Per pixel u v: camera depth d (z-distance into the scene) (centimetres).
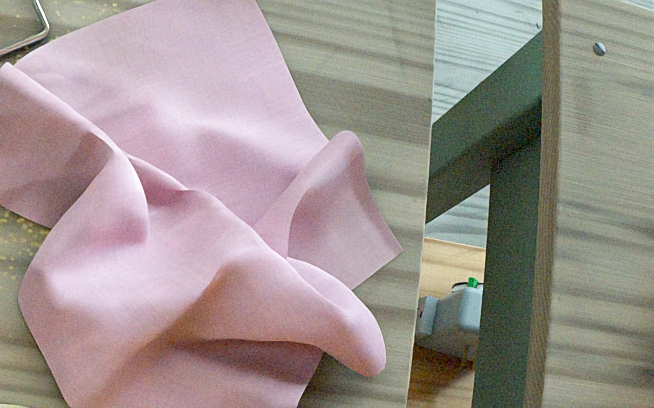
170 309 44.6
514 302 59.4
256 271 44.1
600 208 50.1
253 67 50.6
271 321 44.5
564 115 50.9
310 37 51.2
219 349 47.9
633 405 48.3
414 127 50.5
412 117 50.6
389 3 51.7
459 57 147.4
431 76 51.0
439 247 96.9
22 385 47.9
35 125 47.2
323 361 48.4
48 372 48.0
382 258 49.2
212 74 50.5
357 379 48.3
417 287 49.1
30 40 50.2
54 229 46.9
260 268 44.1
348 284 48.9
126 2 51.2
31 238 49.0
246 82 50.5
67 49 50.4
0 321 48.3
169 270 46.4
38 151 48.2
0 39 50.7
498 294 61.9
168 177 48.2
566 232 49.8
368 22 51.4
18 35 50.8
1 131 48.5
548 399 48.3
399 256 49.4
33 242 49.0
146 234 47.7
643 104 51.2
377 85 50.8
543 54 53.5
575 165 50.5
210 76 50.5
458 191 71.5
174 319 44.8
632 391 48.5
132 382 47.4
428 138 50.4
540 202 51.9
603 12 52.1
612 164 50.5
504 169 63.6
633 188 50.4
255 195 49.0
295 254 48.8
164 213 48.8
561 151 50.6
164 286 45.5
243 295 44.7
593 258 49.6
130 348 45.3
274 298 44.1
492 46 147.9
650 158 50.7
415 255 49.4
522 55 57.3
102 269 47.0
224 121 49.7
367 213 49.4
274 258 44.2
